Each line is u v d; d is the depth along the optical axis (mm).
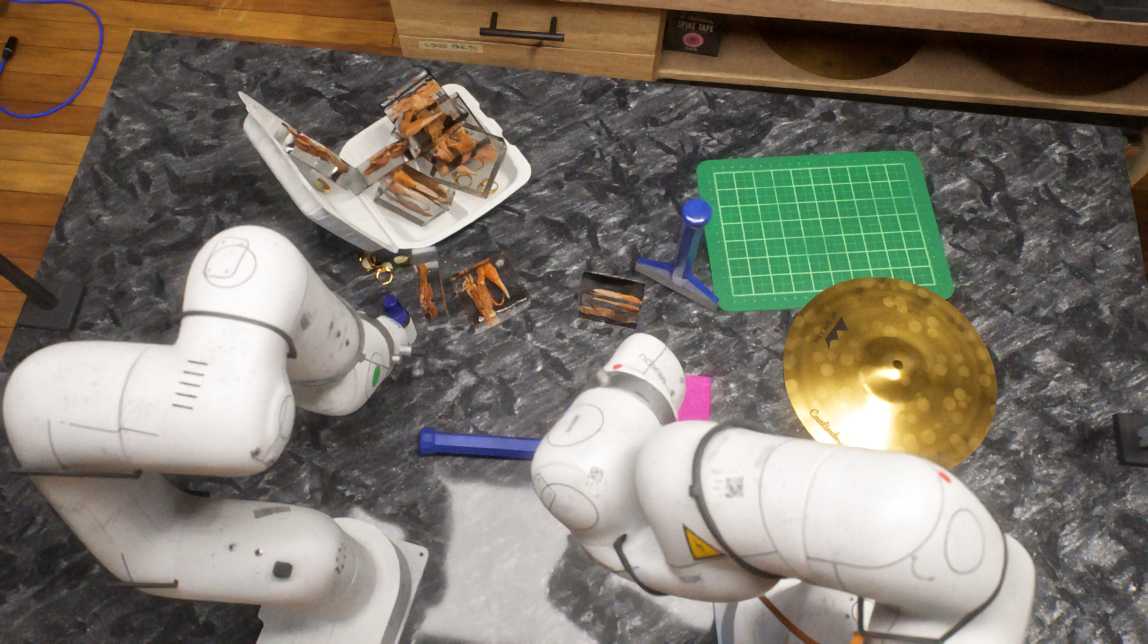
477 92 1194
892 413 1009
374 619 847
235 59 1208
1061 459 1003
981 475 993
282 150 910
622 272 1088
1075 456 1005
